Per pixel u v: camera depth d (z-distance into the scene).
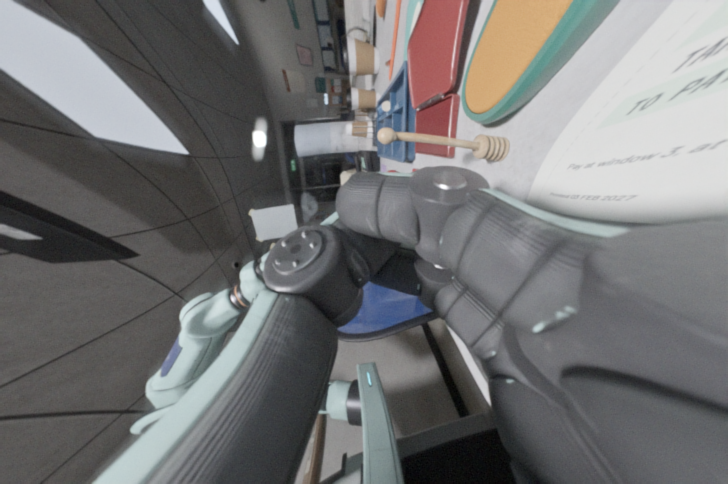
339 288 0.054
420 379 1.681
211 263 1.991
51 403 1.233
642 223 0.079
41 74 1.394
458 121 0.179
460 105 0.170
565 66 0.099
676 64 0.078
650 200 0.077
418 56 0.202
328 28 3.635
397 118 0.342
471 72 0.127
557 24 0.089
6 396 1.162
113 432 1.401
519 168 0.119
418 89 0.222
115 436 1.412
